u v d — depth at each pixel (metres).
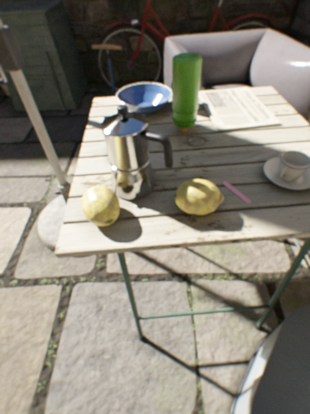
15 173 1.788
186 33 2.578
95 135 0.757
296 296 1.103
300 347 0.705
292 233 0.480
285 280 0.756
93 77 2.886
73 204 0.555
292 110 0.824
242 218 0.510
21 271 1.235
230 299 1.104
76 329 1.038
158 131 0.761
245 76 1.597
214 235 0.483
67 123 2.280
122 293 1.139
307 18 2.251
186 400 0.864
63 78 2.276
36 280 1.200
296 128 0.745
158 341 0.996
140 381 0.906
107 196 0.474
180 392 0.880
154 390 0.886
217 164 0.639
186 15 2.475
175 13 2.455
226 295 1.117
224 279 1.171
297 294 1.109
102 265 1.245
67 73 2.312
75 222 0.524
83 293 1.146
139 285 1.164
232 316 1.053
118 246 0.472
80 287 1.167
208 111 0.825
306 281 1.150
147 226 0.504
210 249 1.288
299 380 0.653
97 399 0.874
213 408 0.847
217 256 1.258
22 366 0.951
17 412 0.856
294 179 0.568
